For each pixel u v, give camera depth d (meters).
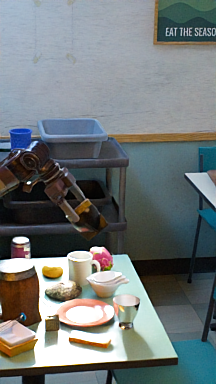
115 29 4.041
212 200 3.459
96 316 2.342
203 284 4.397
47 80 4.063
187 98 4.221
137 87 4.155
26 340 2.128
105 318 2.315
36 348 2.163
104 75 4.106
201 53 4.157
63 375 3.440
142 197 4.344
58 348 2.166
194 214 4.429
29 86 4.057
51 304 2.429
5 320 2.289
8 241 4.290
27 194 4.109
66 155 3.767
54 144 3.730
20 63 4.013
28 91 4.064
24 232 3.774
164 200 4.371
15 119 4.098
